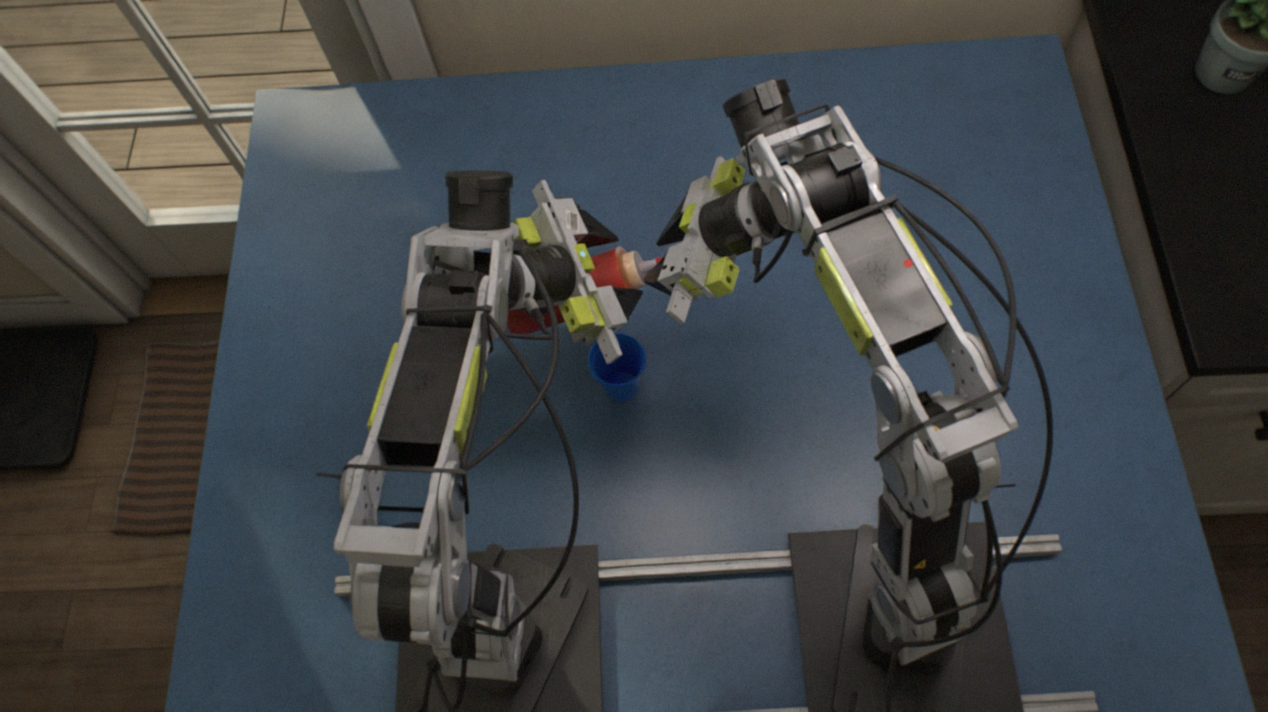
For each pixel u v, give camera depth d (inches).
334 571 46.67
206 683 44.79
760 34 62.06
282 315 52.59
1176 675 43.02
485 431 49.28
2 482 87.48
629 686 43.88
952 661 42.33
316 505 48.07
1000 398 28.62
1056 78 56.74
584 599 44.46
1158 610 44.19
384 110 58.03
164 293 94.67
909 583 36.92
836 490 47.18
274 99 58.76
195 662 45.20
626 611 45.26
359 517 28.47
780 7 60.02
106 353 92.42
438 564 29.06
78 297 88.77
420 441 29.48
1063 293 50.99
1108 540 45.59
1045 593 44.73
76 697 79.43
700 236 37.58
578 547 45.55
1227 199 52.12
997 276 51.58
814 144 35.31
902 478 30.80
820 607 43.92
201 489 48.69
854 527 46.39
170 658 80.37
